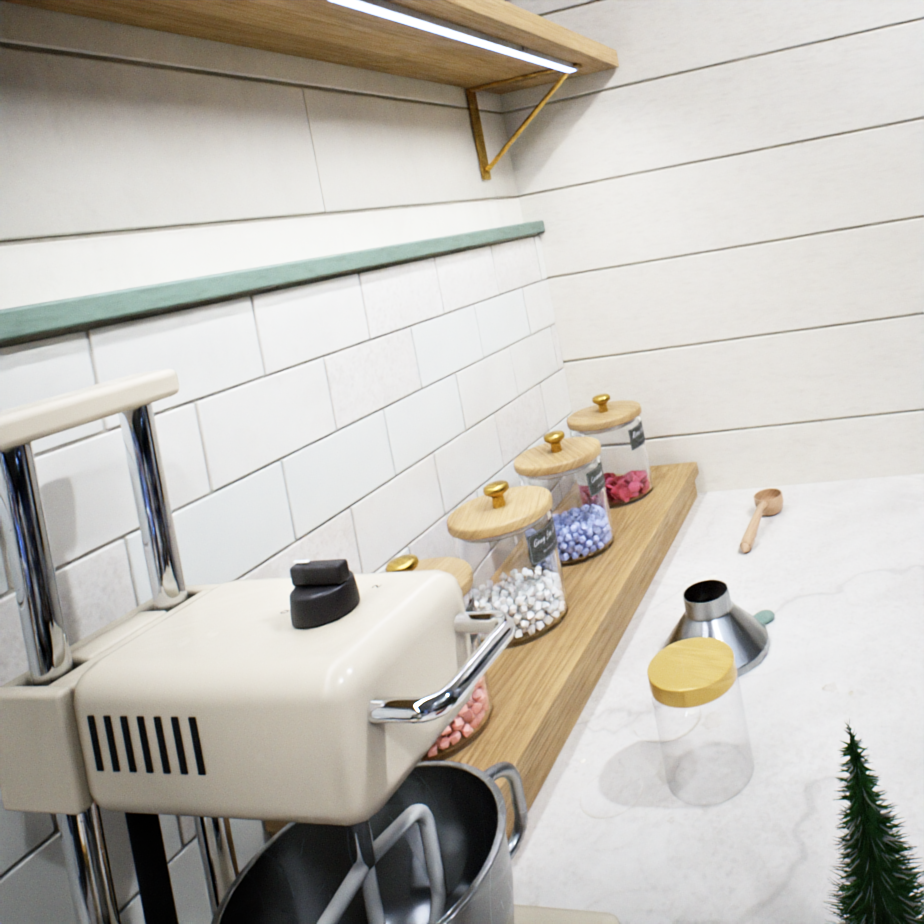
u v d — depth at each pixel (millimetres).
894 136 1160
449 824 488
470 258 1075
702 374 1247
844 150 1178
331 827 475
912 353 1168
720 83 1219
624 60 1255
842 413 1197
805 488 1196
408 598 421
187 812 385
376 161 954
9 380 502
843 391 1195
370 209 932
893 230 1166
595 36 1264
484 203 1195
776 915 507
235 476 650
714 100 1222
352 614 411
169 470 596
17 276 541
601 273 1280
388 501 827
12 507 419
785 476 1222
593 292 1285
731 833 579
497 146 1270
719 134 1223
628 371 1277
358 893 476
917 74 1148
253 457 671
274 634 405
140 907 521
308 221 824
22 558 420
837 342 1194
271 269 713
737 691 741
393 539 824
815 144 1188
